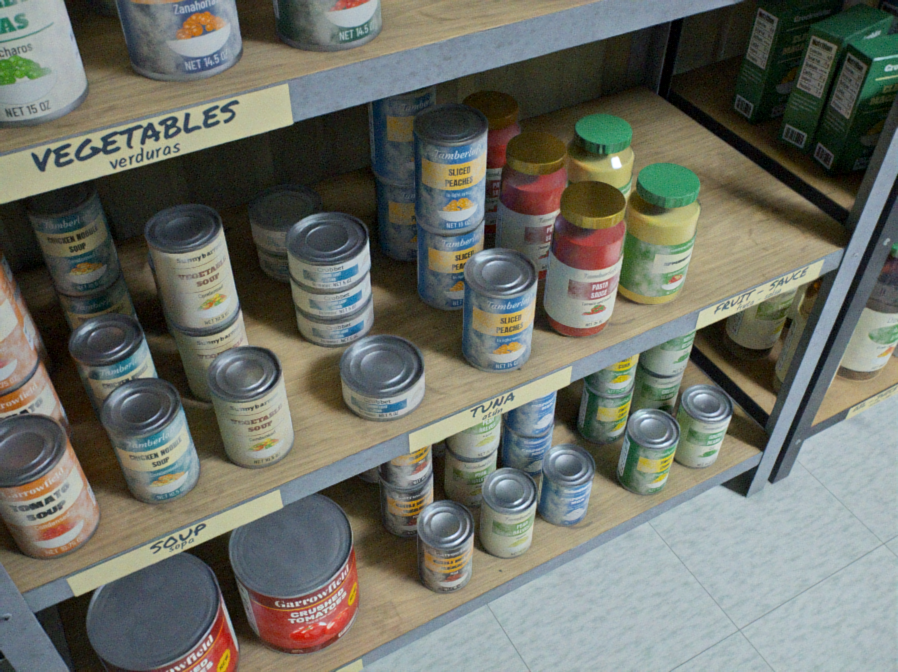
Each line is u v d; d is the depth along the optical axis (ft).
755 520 4.793
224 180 3.902
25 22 1.683
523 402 3.200
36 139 1.769
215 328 2.847
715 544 4.685
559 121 4.377
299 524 3.725
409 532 4.222
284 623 3.628
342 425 2.995
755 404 4.869
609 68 4.588
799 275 3.626
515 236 3.362
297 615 3.587
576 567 4.584
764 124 4.370
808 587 4.509
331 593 3.596
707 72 4.738
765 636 4.319
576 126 3.419
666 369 4.463
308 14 1.978
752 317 4.876
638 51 4.495
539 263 3.440
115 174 3.630
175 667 3.322
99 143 1.817
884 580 4.539
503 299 2.925
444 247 3.193
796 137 4.173
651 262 3.265
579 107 4.473
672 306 3.425
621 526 4.322
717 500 4.884
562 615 4.393
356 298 3.160
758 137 4.285
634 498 4.416
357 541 4.232
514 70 4.303
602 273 3.072
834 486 4.955
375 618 3.951
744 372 5.031
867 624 4.366
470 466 4.147
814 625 4.361
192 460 2.769
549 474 4.129
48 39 1.736
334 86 2.010
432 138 2.929
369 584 4.071
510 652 4.255
